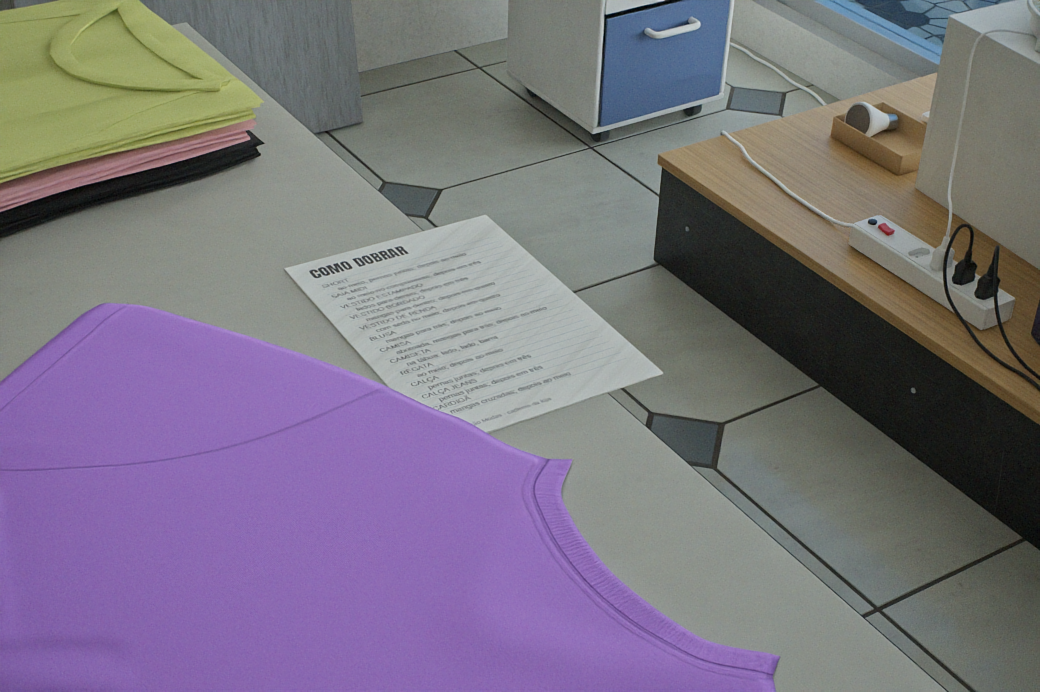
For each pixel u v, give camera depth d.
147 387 0.914
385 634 0.761
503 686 0.736
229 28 2.846
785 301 2.430
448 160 2.966
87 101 1.106
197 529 0.817
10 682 0.729
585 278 2.647
